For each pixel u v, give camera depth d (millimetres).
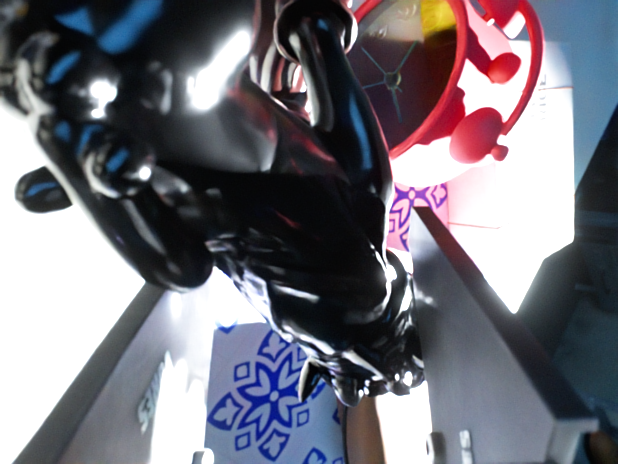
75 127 51
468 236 350
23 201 57
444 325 85
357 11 244
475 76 193
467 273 77
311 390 119
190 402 87
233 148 70
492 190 322
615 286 2008
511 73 190
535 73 183
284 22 129
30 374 194
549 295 2157
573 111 484
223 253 77
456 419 78
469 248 352
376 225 104
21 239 187
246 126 74
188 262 64
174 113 61
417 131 198
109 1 53
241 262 79
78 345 205
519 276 449
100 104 53
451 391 81
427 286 97
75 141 52
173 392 76
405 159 209
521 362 54
